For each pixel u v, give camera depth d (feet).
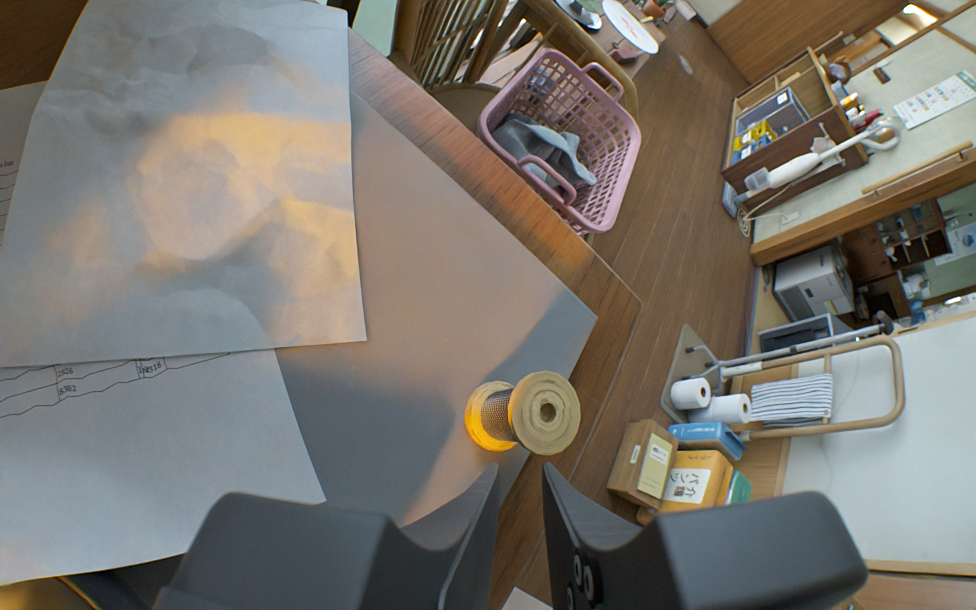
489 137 1.895
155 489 0.326
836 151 5.682
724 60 12.184
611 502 4.077
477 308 0.609
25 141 0.318
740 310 6.713
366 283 0.533
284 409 0.433
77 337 0.322
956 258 9.071
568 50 3.176
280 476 0.407
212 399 0.393
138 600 0.247
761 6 10.539
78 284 0.334
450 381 0.554
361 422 0.477
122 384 0.341
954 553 1.951
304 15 0.605
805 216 6.829
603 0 3.573
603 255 5.104
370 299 0.530
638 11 4.038
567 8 3.070
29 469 0.245
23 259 0.298
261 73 0.527
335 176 0.550
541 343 0.650
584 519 0.253
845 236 10.217
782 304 7.815
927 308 13.960
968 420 2.496
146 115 0.409
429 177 0.634
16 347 0.277
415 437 0.506
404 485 0.479
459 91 2.892
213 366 0.404
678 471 4.170
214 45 0.493
